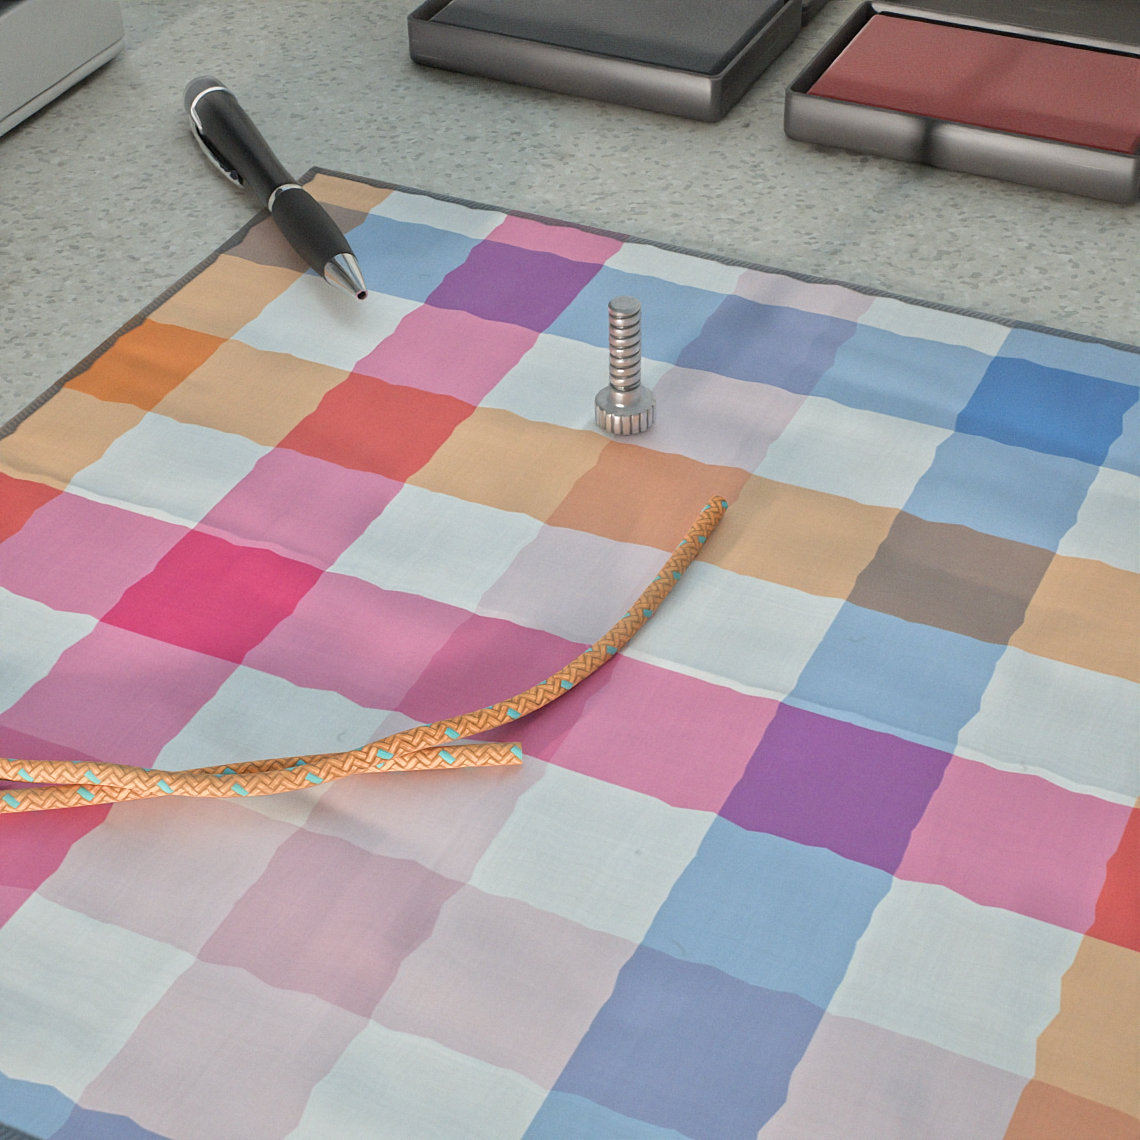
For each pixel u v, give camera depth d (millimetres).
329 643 492
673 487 535
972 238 626
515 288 609
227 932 426
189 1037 406
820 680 478
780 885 431
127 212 648
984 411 558
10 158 676
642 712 471
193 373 579
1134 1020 404
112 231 640
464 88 706
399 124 688
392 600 503
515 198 650
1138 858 435
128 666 488
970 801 448
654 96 686
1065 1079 394
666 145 674
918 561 510
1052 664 481
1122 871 433
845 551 513
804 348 581
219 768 454
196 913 430
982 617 494
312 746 465
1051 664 481
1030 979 412
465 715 460
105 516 531
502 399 567
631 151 671
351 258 601
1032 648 485
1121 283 605
